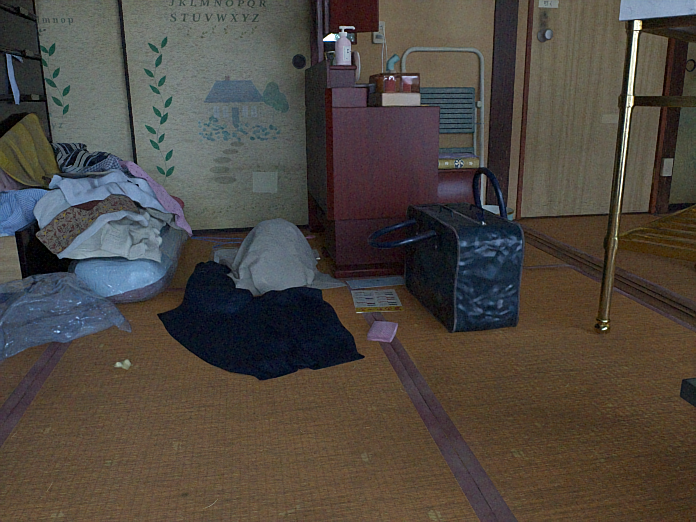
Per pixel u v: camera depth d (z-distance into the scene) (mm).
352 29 2090
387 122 2048
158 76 2636
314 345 1514
